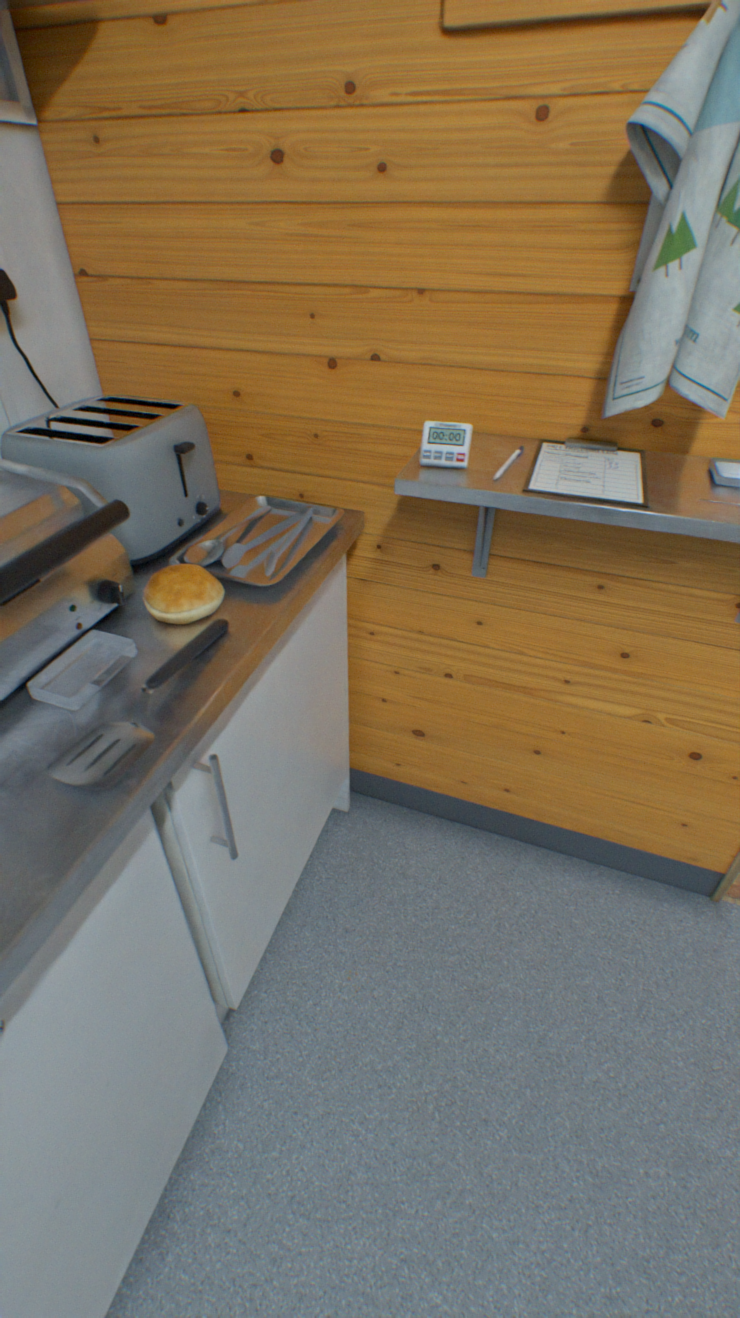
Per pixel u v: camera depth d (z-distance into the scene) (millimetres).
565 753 1374
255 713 940
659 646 1143
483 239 879
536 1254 975
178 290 1082
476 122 808
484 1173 1055
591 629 1174
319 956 1357
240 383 1141
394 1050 1207
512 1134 1099
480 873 1520
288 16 815
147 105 934
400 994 1292
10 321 969
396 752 1574
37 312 1078
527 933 1397
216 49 863
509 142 808
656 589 1083
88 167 1017
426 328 973
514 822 1560
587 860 1544
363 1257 973
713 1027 1238
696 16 688
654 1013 1259
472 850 1574
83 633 823
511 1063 1188
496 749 1442
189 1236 994
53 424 954
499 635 1256
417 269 930
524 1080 1166
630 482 841
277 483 1238
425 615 1294
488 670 1318
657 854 1451
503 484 848
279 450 1193
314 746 1262
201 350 1132
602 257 842
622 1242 985
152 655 783
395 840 1599
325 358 1059
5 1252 636
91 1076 726
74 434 926
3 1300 649
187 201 992
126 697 718
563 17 714
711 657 1119
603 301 870
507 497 827
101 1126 772
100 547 806
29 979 586
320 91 848
